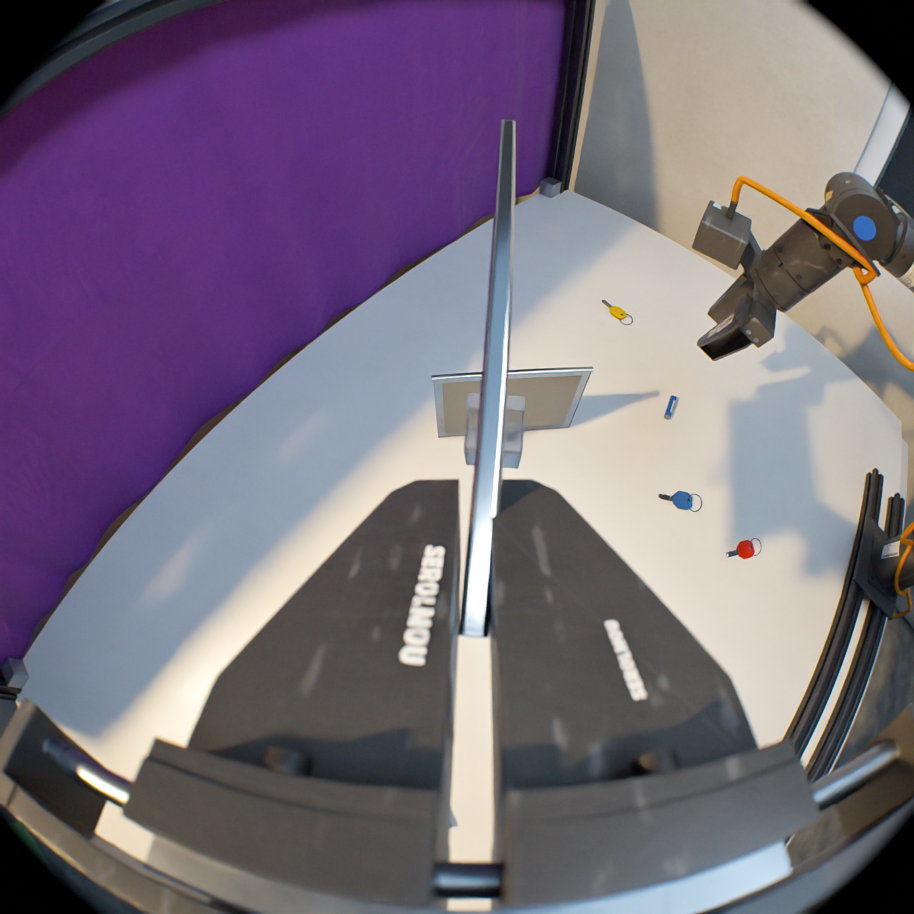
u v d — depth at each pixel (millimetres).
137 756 348
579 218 807
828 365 636
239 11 204
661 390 593
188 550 485
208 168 332
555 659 54
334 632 59
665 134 684
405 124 483
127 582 460
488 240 757
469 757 381
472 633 79
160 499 518
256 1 205
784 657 405
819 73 312
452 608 64
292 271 523
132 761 343
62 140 173
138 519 503
